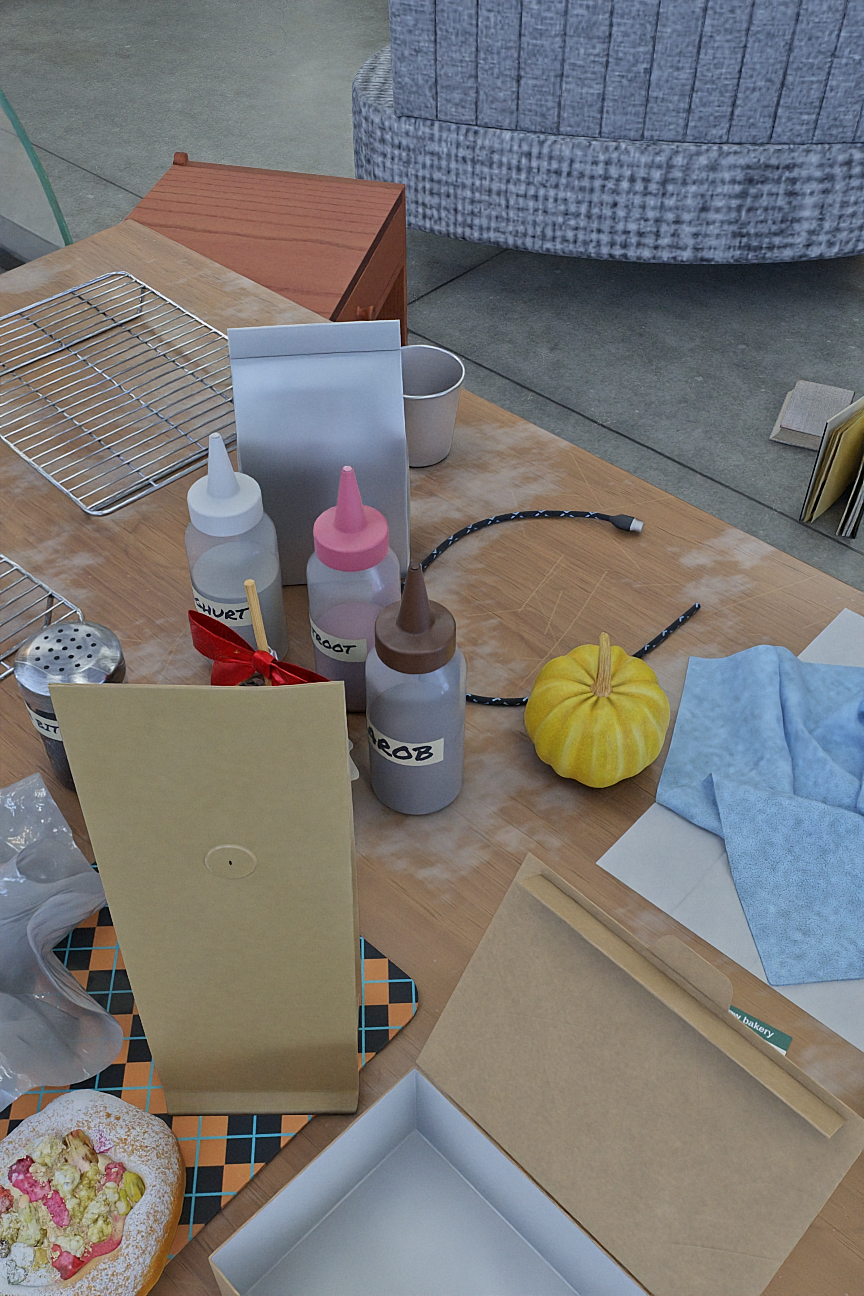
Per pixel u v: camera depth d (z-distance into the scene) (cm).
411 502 95.7
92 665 69.4
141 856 48.9
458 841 73.2
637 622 86.3
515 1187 54.4
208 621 66.4
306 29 418.3
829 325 284.2
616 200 266.5
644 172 261.4
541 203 270.5
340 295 175.1
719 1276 47.6
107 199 328.8
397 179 280.0
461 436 101.9
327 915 51.5
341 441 80.7
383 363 79.3
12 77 388.2
